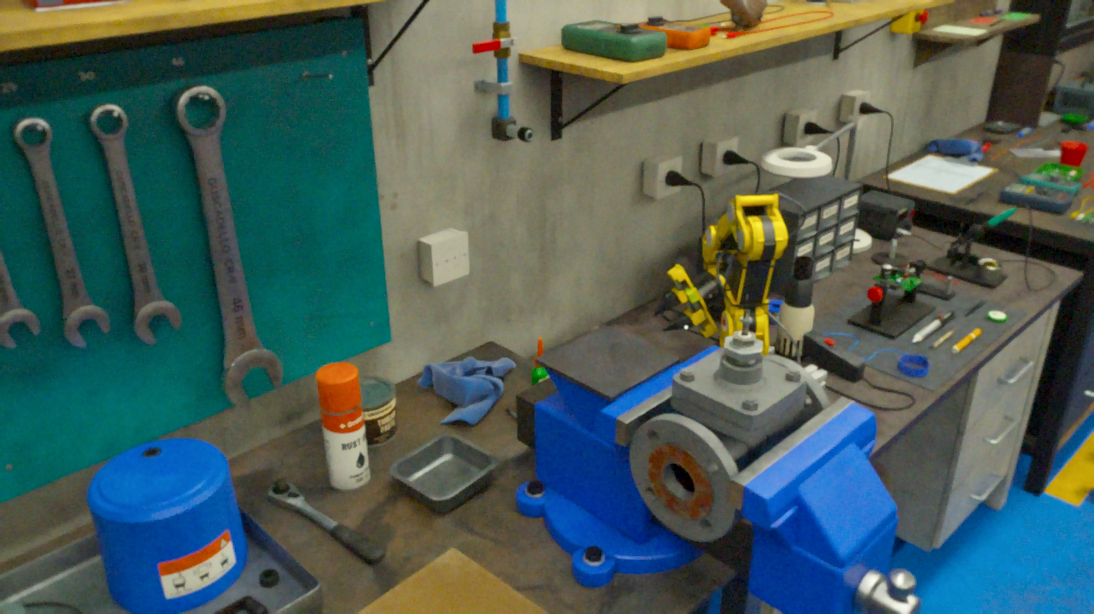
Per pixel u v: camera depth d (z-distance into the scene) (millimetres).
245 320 1389
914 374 1916
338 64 1404
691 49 1714
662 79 2036
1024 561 2513
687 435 1094
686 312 1860
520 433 1459
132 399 1337
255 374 1474
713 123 2229
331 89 1409
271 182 1386
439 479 1466
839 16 2064
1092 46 4092
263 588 1252
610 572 1254
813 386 1203
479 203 1760
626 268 2163
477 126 1695
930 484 2304
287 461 1517
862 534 1074
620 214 2082
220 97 1258
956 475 2264
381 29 1484
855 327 2121
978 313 2182
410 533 1356
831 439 1121
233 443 1533
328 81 1401
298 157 1405
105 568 1214
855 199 2362
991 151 3123
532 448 1448
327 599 1237
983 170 2927
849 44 2503
